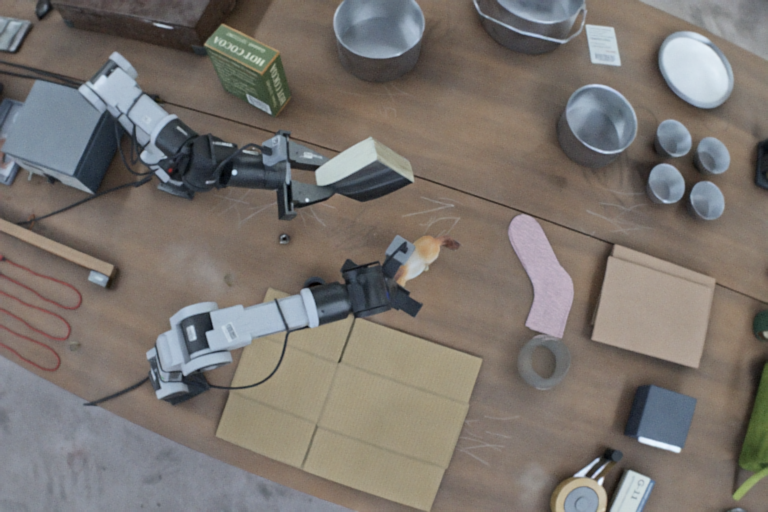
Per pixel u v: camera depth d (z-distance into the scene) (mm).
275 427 1253
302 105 1415
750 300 1318
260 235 1348
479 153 1390
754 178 1387
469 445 1253
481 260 1337
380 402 1265
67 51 1459
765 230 1357
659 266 1307
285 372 1278
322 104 1416
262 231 1350
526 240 1340
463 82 1430
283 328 927
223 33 1231
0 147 1387
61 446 2061
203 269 1331
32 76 1437
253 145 903
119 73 951
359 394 1269
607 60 1448
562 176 1380
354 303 947
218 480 2049
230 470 2057
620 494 1197
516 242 1339
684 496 1221
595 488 1179
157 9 1329
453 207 1363
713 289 1296
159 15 1324
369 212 1359
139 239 1346
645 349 1260
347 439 1249
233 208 1361
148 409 1264
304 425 1254
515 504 1225
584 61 1448
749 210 1368
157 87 1429
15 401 2094
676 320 1274
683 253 1343
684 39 1447
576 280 1328
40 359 1284
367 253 1340
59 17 1486
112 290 1320
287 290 1322
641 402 1220
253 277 1328
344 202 1364
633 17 1483
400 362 1283
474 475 1239
